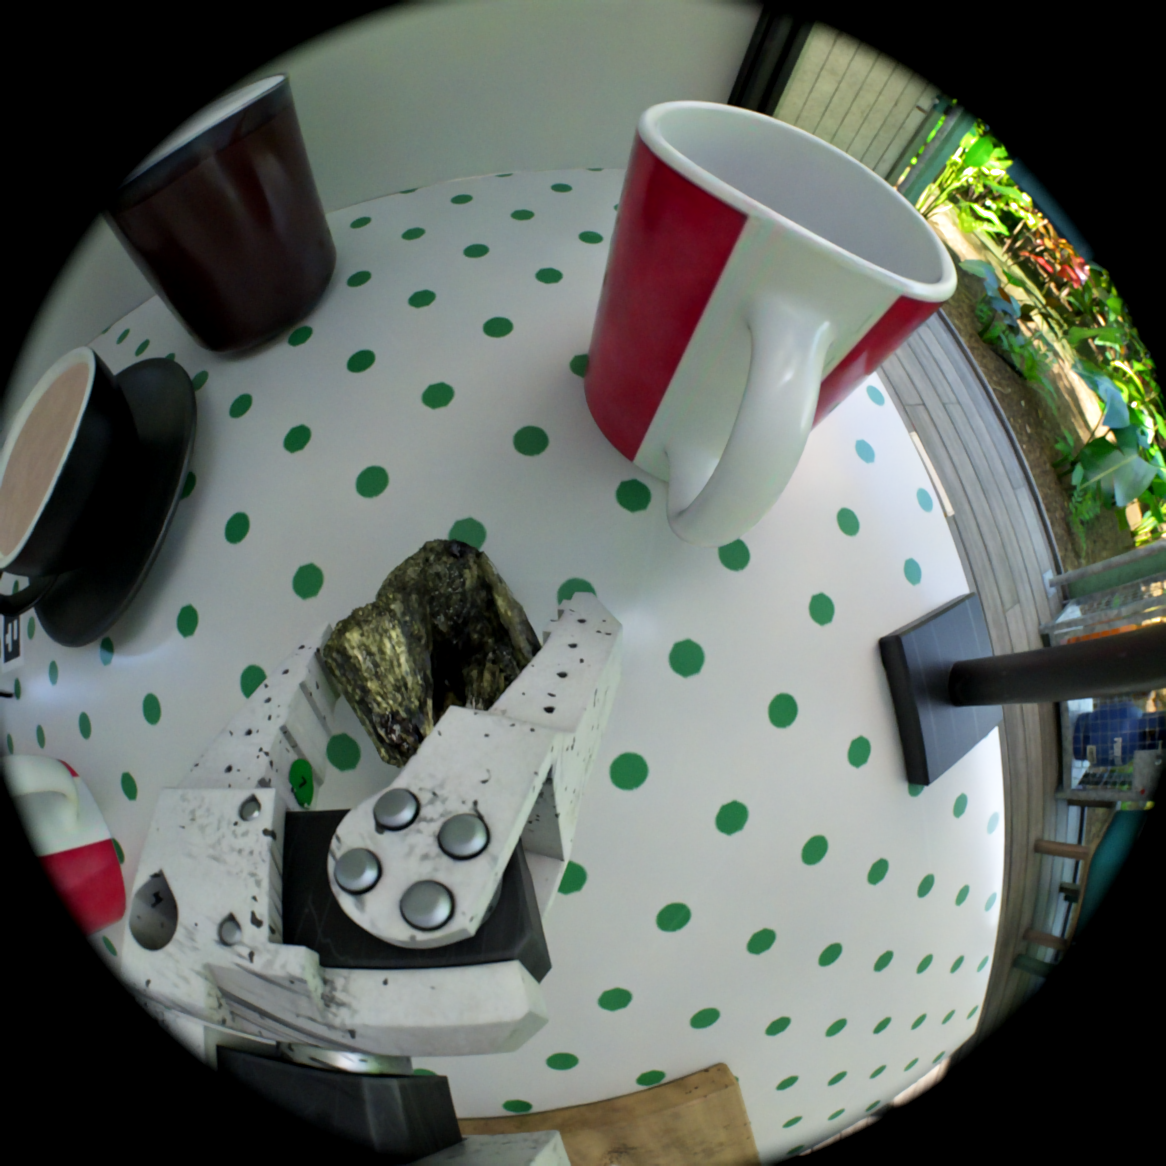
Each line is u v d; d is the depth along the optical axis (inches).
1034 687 3.54
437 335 5.85
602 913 4.47
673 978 4.32
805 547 5.77
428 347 5.79
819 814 5.00
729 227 2.26
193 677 4.43
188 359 5.36
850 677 5.45
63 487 2.63
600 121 6.08
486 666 4.24
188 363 5.34
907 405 49.29
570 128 6.17
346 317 5.79
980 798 5.30
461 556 4.65
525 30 3.49
